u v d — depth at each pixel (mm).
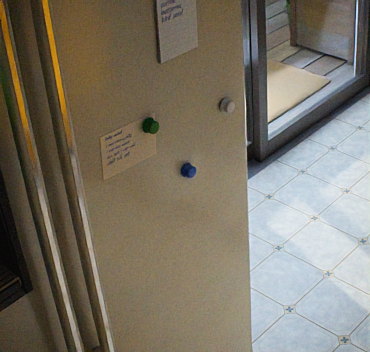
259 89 2962
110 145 1257
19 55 1047
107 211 1315
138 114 1282
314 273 2591
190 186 1471
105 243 1342
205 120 1429
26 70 1066
